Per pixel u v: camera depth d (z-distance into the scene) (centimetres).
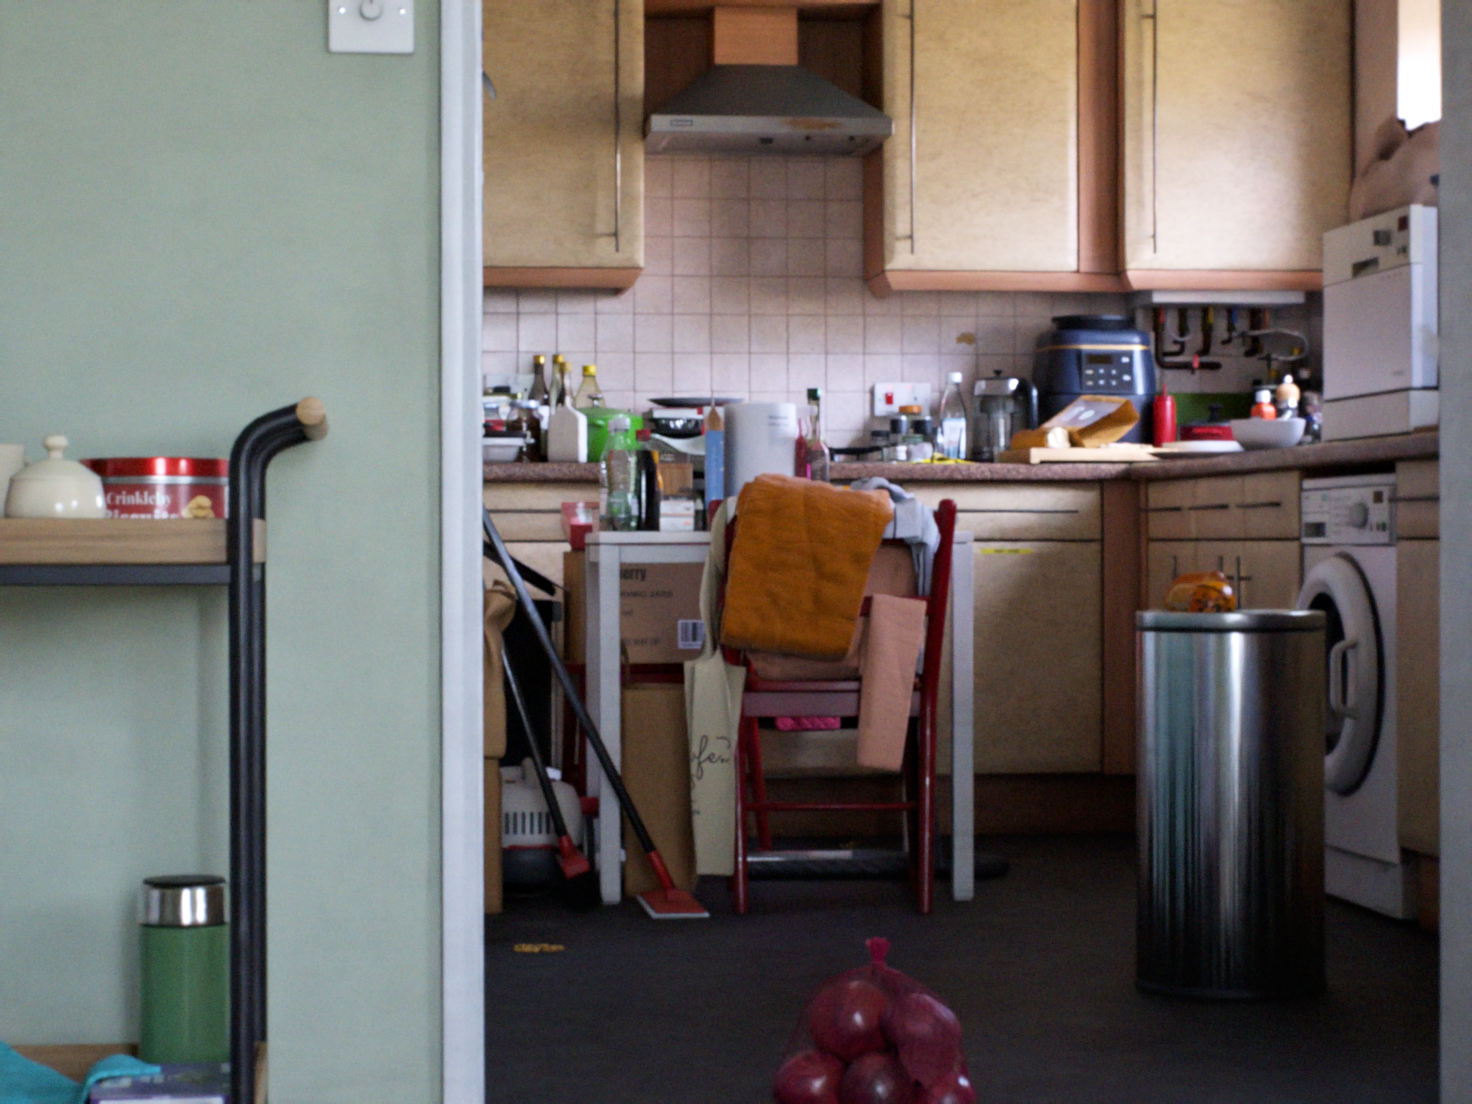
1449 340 344.0
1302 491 654.6
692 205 829.3
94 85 318.3
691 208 829.3
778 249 831.9
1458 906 341.6
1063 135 808.9
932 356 836.8
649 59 827.9
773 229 831.8
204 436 319.7
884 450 828.0
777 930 593.4
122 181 318.7
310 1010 321.0
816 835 780.6
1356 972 533.2
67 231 318.1
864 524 610.0
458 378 320.8
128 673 318.8
